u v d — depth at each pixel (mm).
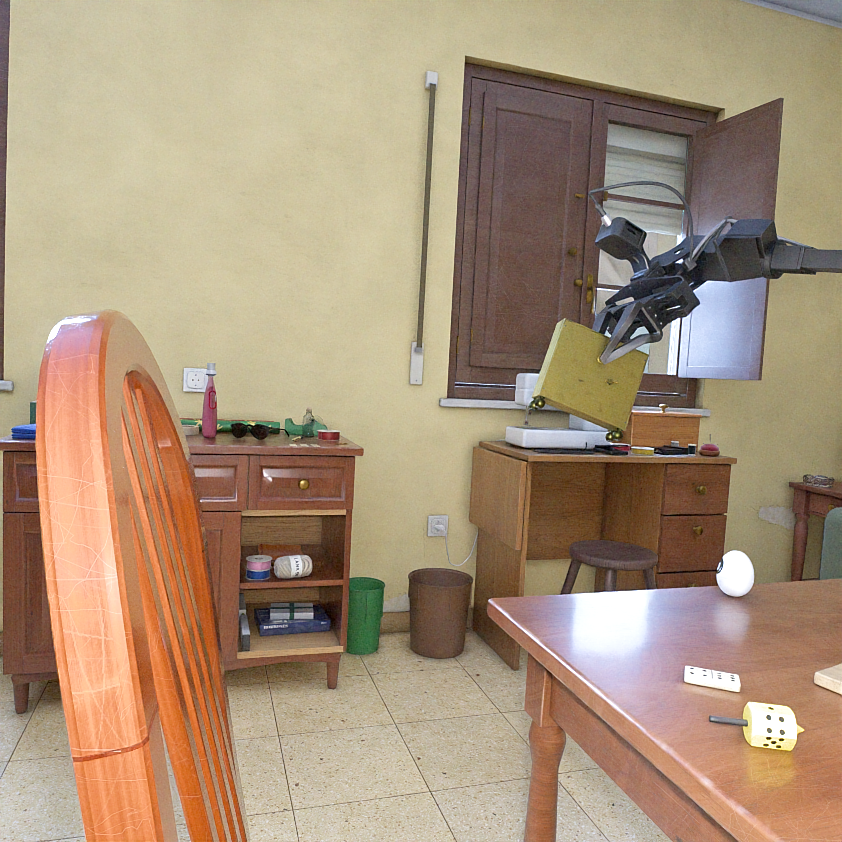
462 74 2586
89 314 364
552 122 2754
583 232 2847
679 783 500
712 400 3045
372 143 2510
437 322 2640
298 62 2409
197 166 2342
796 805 449
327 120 2456
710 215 2863
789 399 3172
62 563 264
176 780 366
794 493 3160
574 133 2779
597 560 2214
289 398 2500
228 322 2416
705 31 2878
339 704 2082
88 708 260
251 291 2430
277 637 2193
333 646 2146
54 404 294
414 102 2542
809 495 3106
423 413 2655
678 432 2689
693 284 893
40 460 280
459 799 1640
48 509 271
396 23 2498
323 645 2149
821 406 3232
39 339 2245
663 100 2893
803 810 443
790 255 779
